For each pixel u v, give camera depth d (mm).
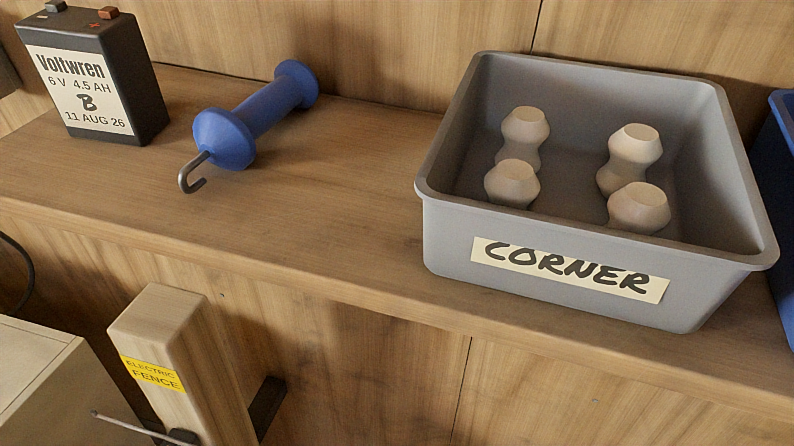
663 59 414
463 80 390
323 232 370
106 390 817
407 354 805
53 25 385
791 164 339
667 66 417
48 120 471
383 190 408
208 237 363
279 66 477
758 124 426
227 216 381
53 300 1060
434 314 326
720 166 337
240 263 354
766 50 390
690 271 271
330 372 917
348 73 508
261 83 536
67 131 459
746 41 390
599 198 404
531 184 326
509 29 434
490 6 427
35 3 570
